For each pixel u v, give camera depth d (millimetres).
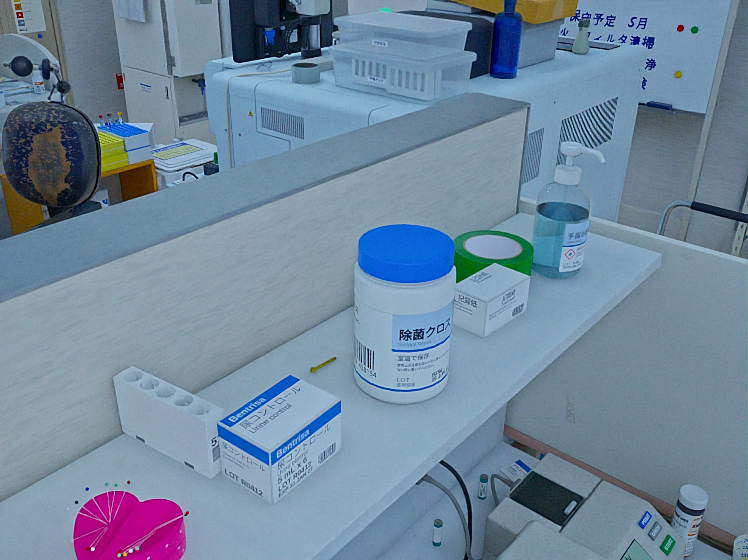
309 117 1723
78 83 5513
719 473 1212
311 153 926
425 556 1210
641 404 1263
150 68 4710
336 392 790
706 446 1210
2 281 609
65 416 675
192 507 639
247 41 2022
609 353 1269
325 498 651
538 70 2012
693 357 1171
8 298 594
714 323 1130
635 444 1299
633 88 2390
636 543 1102
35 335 626
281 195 800
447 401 780
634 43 3276
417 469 693
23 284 605
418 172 996
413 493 1229
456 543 1235
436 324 736
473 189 1125
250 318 827
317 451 675
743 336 1107
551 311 954
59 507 636
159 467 682
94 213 741
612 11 3290
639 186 3734
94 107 5672
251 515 632
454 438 736
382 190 945
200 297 758
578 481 1205
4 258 647
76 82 5499
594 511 1146
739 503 1207
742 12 3169
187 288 741
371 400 779
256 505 642
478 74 1925
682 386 1201
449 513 1295
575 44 2223
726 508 1226
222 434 650
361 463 692
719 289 1106
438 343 750
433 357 753
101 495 604
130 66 4847
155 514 594
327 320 924
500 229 1188
